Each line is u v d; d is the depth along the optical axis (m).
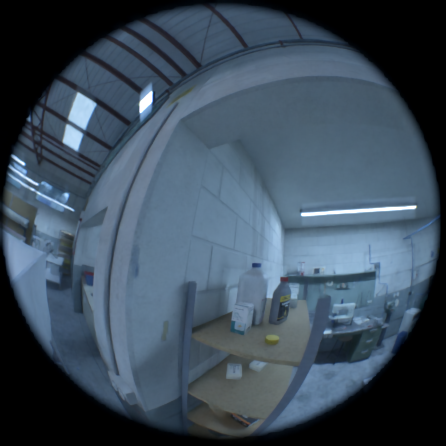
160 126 0.504
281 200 1.777
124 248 0.311
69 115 1.660
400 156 0.396
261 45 0.526
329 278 2.106
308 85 0.223
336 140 0.699
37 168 2.133
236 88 0.322
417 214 0.779
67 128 2.068
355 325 1.160
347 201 1.420
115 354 0.229
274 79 0.250
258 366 0.453
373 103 0.135
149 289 0.317
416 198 0.559
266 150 1.015
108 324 0.269
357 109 0.205
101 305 0.342
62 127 1.855
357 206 1.389
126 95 2.073
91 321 1.125
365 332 0.863
